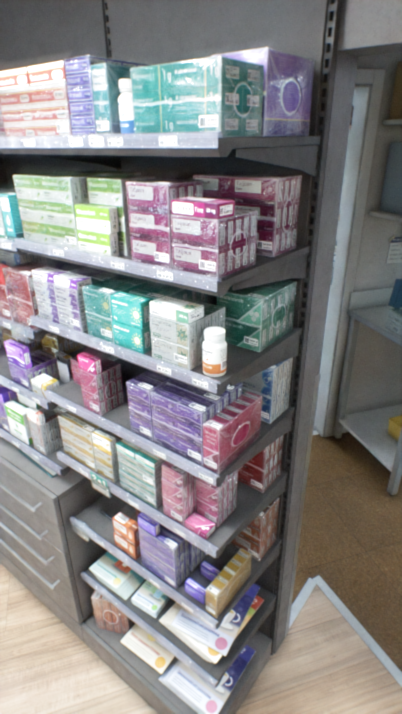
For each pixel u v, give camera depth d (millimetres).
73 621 1787
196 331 905
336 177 1032
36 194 1022
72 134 888
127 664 1622
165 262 853
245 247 835
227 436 972
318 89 898
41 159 1505
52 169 1489
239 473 1281
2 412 1611
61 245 1034
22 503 1533
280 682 1681
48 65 856
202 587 1256
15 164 1604
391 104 2164
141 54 1120
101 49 1189
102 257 952
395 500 2508
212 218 751
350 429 2830
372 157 2272
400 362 2963
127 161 1275
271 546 1427
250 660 1628
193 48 1029
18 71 915
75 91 839
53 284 1114
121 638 1706
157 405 1033
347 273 2527
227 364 947
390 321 2335
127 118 791
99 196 946
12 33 1372
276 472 1288
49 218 1025
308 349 1182
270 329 1010
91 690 1665
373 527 2338
